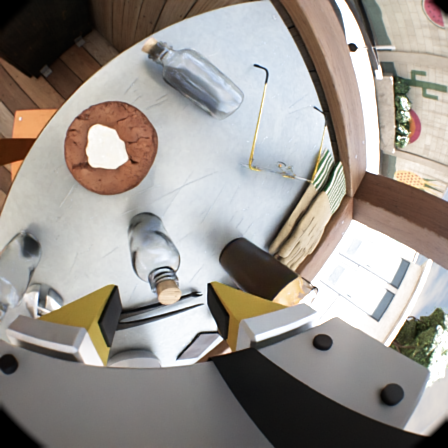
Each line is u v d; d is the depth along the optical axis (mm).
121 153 121
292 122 223
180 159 164
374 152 3521
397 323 2216
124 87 104
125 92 107
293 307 60
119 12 255
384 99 2501
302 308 59
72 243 128
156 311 224
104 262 156
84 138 97
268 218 275
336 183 306
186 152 164
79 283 143
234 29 120
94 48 463
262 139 207
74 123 86
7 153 247
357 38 1517
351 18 1226
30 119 426
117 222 151
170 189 171
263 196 249
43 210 100
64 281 131
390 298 2753
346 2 589
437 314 2884
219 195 207
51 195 102
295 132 234
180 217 190
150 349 252
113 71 91
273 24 133
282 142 228
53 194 103
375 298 3015
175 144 154
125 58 91
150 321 209
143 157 130
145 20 285
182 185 176
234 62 143
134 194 151
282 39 151
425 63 1018
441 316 2547
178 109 140
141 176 138
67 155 94
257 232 273
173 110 138
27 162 77
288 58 171
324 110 304
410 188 330
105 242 150
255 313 62
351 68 226
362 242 4013
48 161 91
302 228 293
